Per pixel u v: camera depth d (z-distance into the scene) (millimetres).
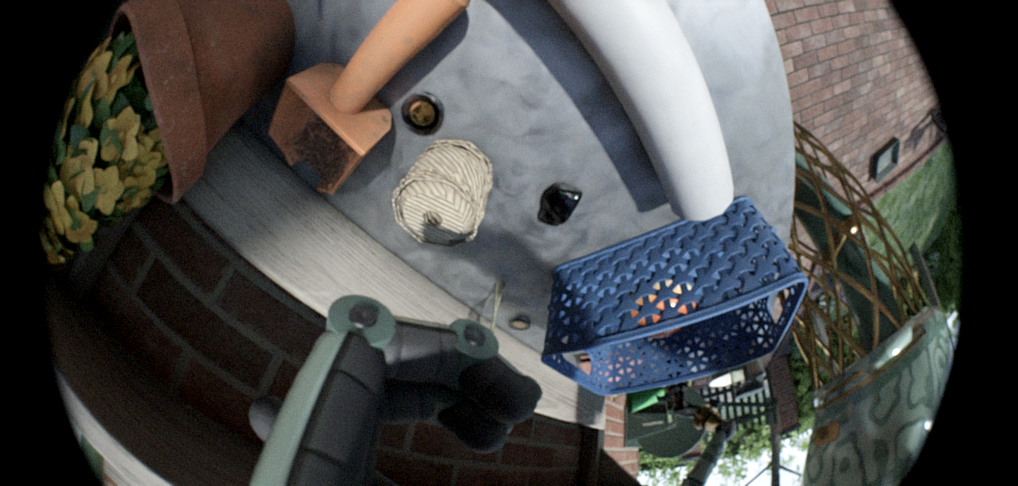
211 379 159
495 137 213
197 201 152
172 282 148
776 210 198
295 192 257
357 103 157
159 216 139
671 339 340
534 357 518
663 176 168
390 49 124
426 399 54
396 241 333
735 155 175
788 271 131
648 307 210
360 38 151
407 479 296
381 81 147
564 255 308
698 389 3679
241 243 191
